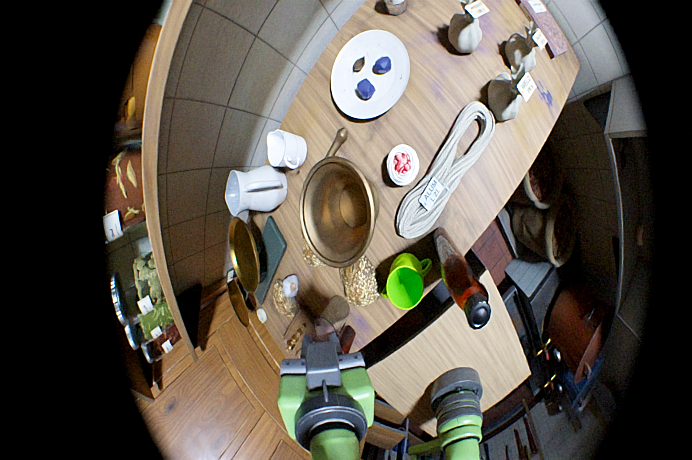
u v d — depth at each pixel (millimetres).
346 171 259
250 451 239
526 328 934
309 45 306
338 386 116
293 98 399
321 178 274
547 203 498
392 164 308
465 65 268
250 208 322
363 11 288
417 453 308
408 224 342
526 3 134
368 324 438
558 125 392
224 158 295
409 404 449
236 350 463
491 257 1106
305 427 82
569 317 410
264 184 295
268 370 545
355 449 76
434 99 303
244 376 429
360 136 356
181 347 217
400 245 377
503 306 322
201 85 128
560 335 449
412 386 428
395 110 328
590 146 226
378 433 1155
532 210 677
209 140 220
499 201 305
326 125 369
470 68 266
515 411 1264
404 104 321
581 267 495
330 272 436
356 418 100
